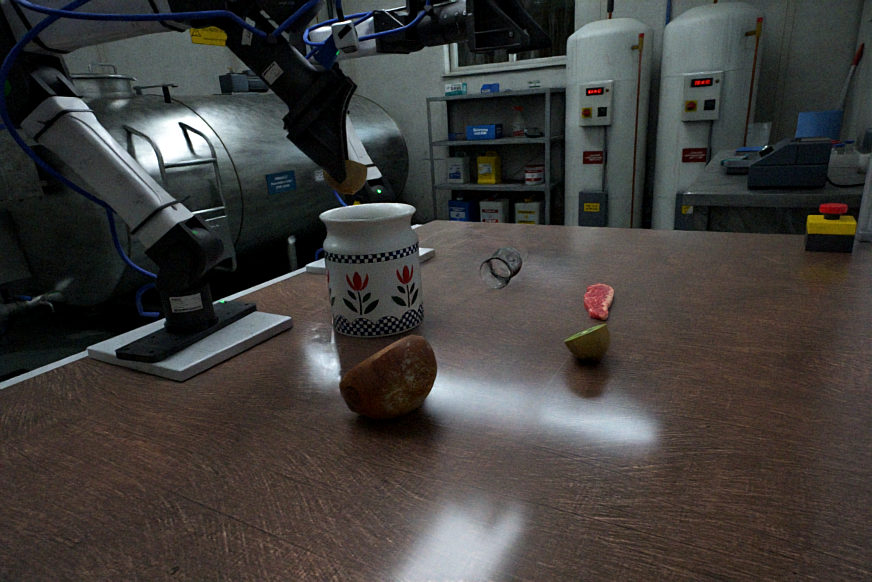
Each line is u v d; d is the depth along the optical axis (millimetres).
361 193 1065
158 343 733
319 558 395
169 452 536
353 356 718
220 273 4728
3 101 626
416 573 377
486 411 568
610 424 532
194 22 691
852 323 721
